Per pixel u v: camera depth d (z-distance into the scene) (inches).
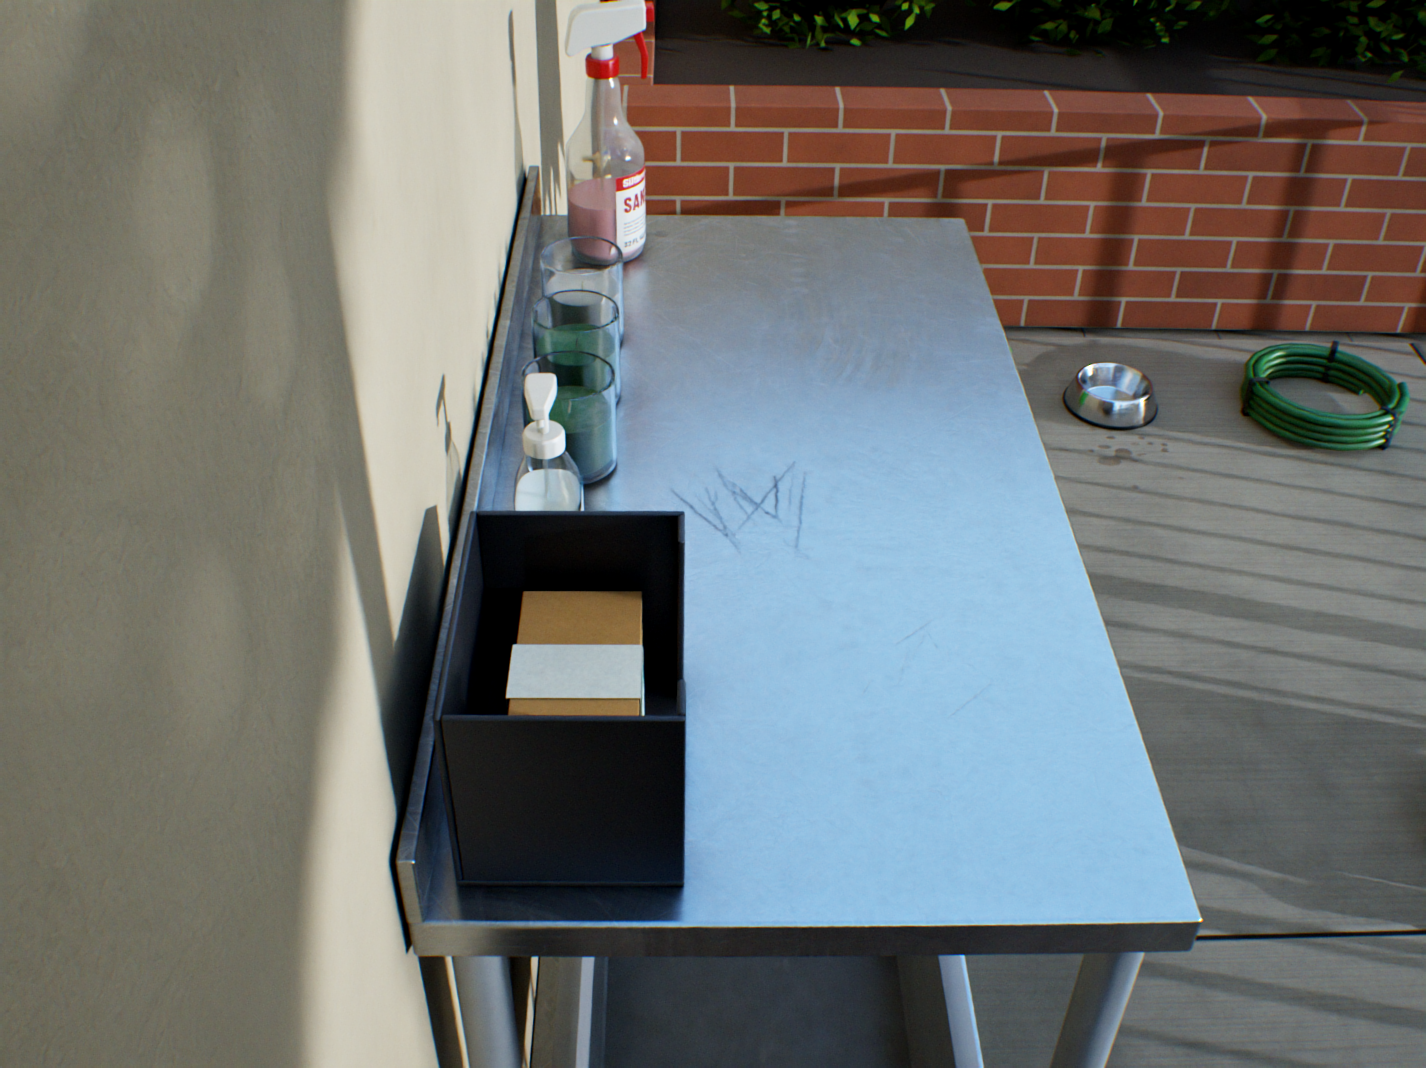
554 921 35.90
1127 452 112.09
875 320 59.28
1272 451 112.54
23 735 14.85
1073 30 135.52
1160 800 39.21
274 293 24.40
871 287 61.47
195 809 20.38
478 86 49.40
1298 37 129.86
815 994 60.51
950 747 40.69
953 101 115.62
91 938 16.58
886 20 128.83
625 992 60.47
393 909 34.94
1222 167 117.64
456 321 44.98
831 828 38.35
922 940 36.35
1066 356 123.17
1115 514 105.84
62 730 15.84
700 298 60.51
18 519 14.75
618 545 39.76
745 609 45.18
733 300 60.42
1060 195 119.15
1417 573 100.94
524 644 38.32
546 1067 57.82
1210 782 85.37
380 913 33.38
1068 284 124.25
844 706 41.92
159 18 18.61
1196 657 93.90
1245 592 99.10
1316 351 119.34
